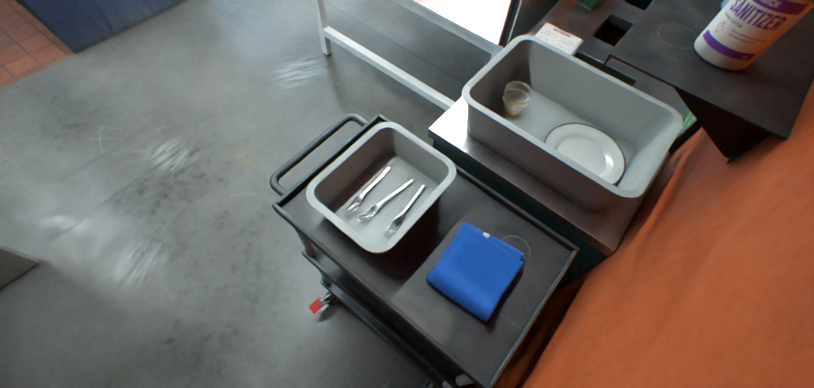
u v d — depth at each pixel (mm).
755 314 352
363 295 1231
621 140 1083
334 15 2799
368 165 1058
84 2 2358
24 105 2241
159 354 1610
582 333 742
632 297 635
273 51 2577
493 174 1028
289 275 1807
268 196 2016
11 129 2152
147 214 1931
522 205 1039
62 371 1567
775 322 325
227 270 1805
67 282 1745
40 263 1783
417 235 967
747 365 321
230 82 2415
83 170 2043
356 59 2574
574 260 1056
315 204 886
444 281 875
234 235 1896
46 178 2008
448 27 1709
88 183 2005
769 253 393
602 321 687
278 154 2154
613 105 1035
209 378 1573
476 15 1683
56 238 1847
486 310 842
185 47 2556
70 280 1750
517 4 1407
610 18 1408
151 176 2044
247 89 2392
